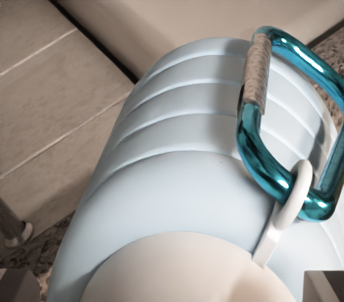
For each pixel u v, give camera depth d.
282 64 0.211
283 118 0.187
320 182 0.160
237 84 0.194
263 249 0.153
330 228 0.169
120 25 0.601
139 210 0.159
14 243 0.488
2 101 0.647
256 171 0.151
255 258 0.154
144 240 0.158
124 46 0.608
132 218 0.159
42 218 0.504
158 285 0.144
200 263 0.148
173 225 0.157
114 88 0.602
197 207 0.156
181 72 0.202
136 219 0.159
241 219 0.155
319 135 0.198
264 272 0.154
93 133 0.563
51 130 0.585
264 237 0.152
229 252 0.153
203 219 0.156
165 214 0.157
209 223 0.156
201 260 0.149
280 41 0.205
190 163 0.160
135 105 0.202
